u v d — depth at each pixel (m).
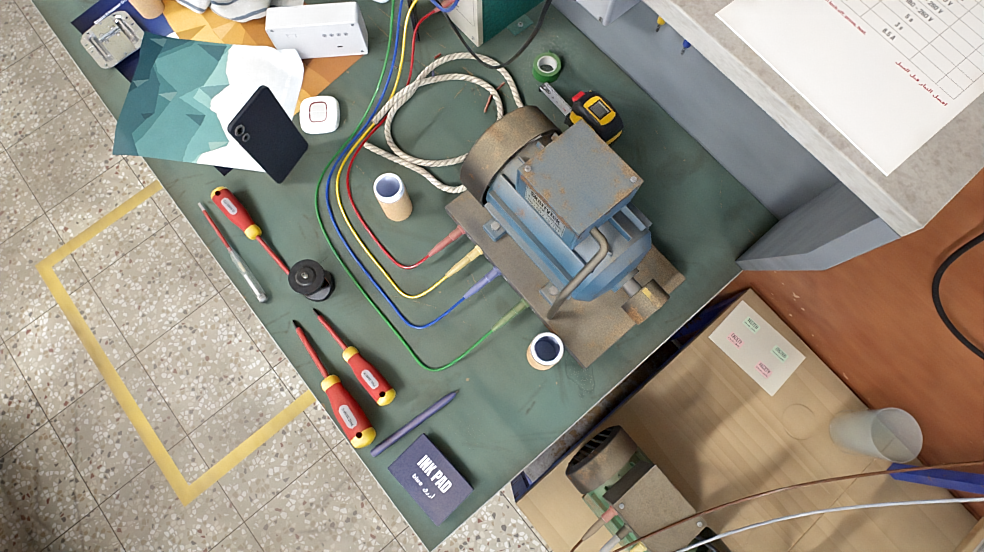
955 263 0.607
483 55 0.849
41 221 1.679
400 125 0.817
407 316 0.739
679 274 0.725
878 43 0.337
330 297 0.747
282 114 0.709
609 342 0.701
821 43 0.337
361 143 0.806
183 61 0.850
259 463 1.483
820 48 0.336
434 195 0.786
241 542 1.429
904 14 0.342
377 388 0.685
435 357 0.724
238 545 1.427
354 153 0.805
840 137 0.321
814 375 0.948
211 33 0.864
